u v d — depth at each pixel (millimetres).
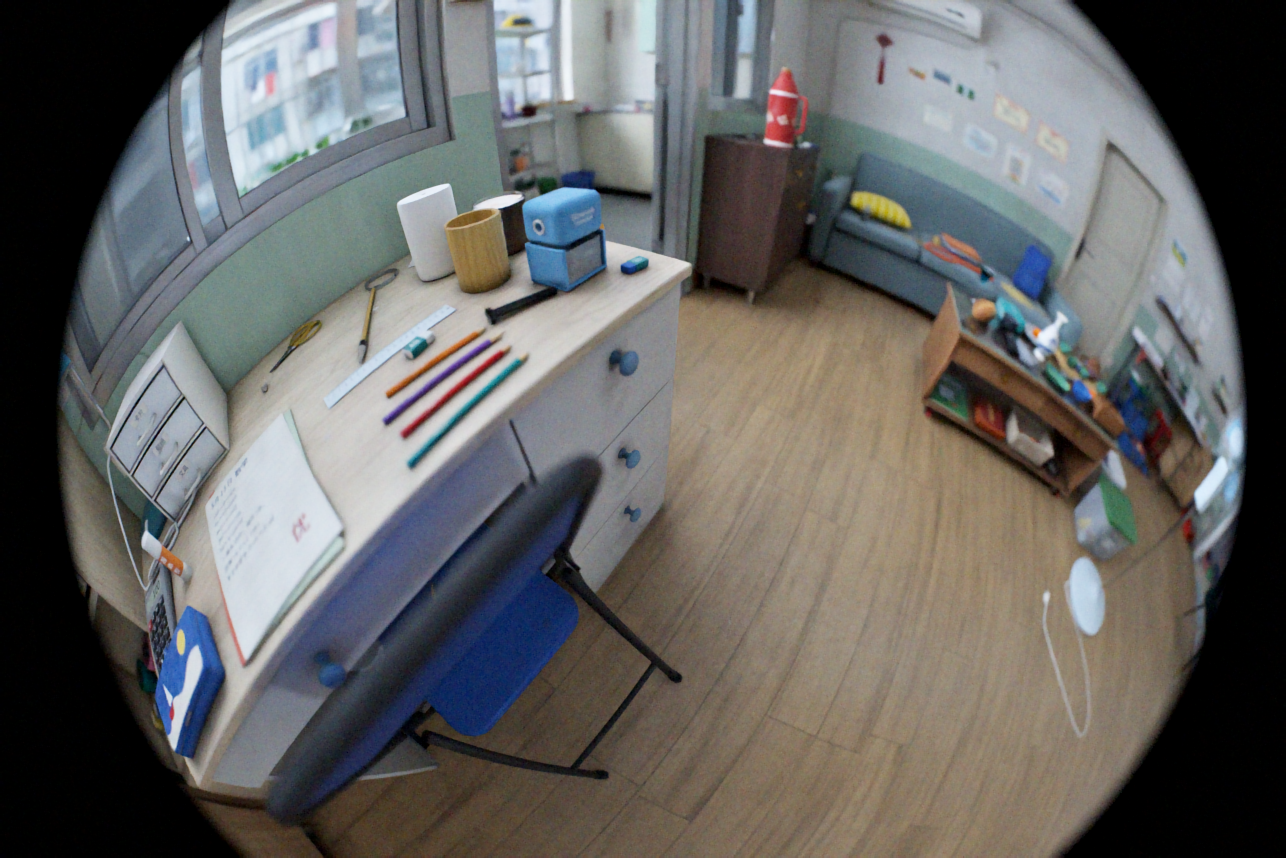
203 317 257
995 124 1130
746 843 442
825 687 705
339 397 328
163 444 157
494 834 430
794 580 905
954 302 1121
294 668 177
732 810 512
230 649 127
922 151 1679
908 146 1723
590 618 842
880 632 783
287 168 312
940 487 1079
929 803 400
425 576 325
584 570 738
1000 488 1057
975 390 1311
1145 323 839
